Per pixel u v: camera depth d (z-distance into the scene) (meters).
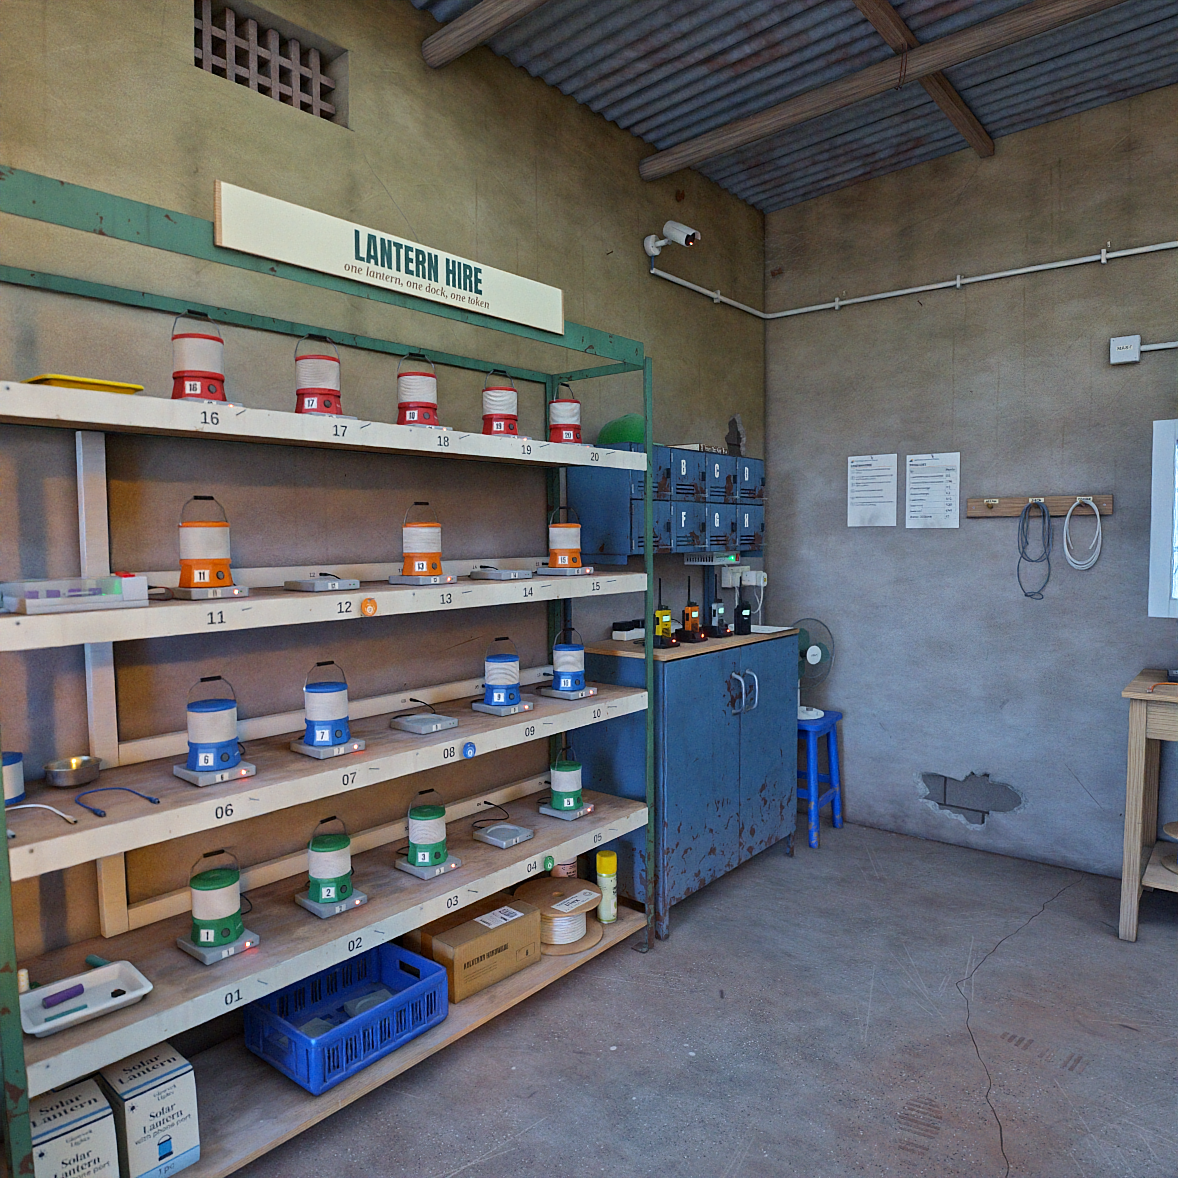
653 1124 1.783
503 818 2.425
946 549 3.350
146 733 1.780
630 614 3.092
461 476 2.439
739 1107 1.833
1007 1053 2.004
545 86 2.653
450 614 2.424
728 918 2.761
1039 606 3.143
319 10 2.028
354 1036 1.922
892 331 3.440
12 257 1.554
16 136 1.549
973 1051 2.016
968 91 2.821
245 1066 1.825
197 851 1.872
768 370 3.807
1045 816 3.165
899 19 2.362
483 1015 2.030
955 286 3.272
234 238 1.478
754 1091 1.887
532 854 2.148
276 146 1.958
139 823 1.387
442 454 2.250
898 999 2.256
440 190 2.343
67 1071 1.306
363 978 2.136
